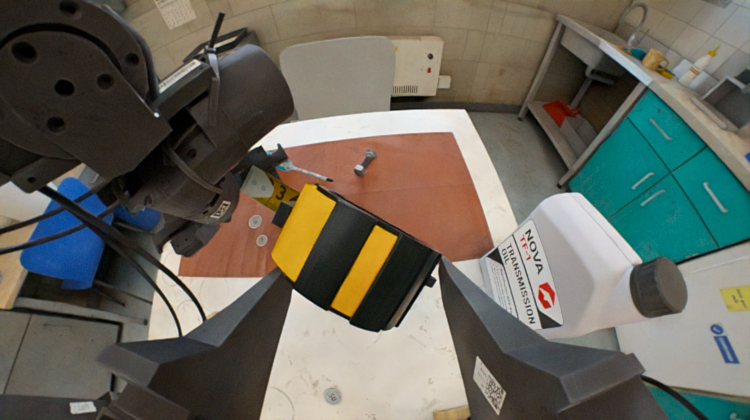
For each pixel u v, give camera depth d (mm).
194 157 105
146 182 88
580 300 139
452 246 373
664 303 73
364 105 907
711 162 347
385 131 510
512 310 252
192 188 106
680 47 521
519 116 1599
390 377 280
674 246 501
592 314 127
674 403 381
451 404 253
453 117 532
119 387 704
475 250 367
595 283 124
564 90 1396
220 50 808
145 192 87
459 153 471
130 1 574
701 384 319
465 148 479
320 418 249
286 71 763
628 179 724
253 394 64
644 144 607
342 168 460
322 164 467
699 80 479
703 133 352
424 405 256
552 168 1372
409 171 450
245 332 66
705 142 352
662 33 580
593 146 925
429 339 304
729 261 296
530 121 1622
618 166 776
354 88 852
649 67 541
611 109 1106
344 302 82
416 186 432
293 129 530
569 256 155
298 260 86
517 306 240
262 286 83
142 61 53
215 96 91
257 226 401
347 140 499
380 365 289
